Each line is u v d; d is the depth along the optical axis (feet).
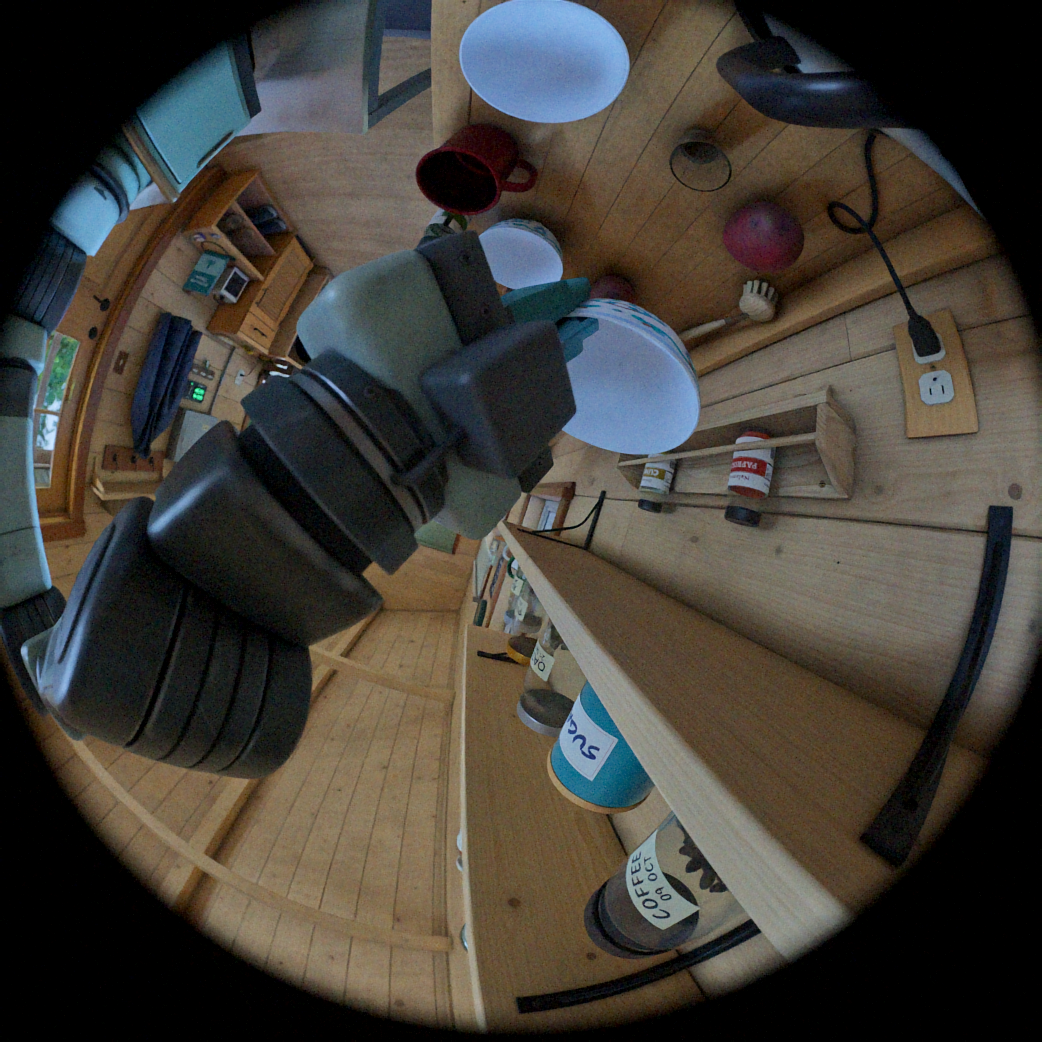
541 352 0.243
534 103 0.388
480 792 0.968
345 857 2.107
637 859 0.231
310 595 0.214
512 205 0.929
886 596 0.388
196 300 3.155
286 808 2.643
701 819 0.168
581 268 1.227
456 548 13.508
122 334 1.807
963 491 0.211
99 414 1.836
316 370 0.207
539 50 0.223
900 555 0.377
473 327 0.267
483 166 0.731
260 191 2.552
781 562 0.777
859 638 0.426
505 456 0.246
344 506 0.190
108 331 1.507
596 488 2.629
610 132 0.494
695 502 1.328
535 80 0.327
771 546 0.838
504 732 1.450
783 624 0.688
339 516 0.188
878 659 0.347
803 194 0.382
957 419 0.217
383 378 0.222
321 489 0.179
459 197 0.772
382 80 1.117
